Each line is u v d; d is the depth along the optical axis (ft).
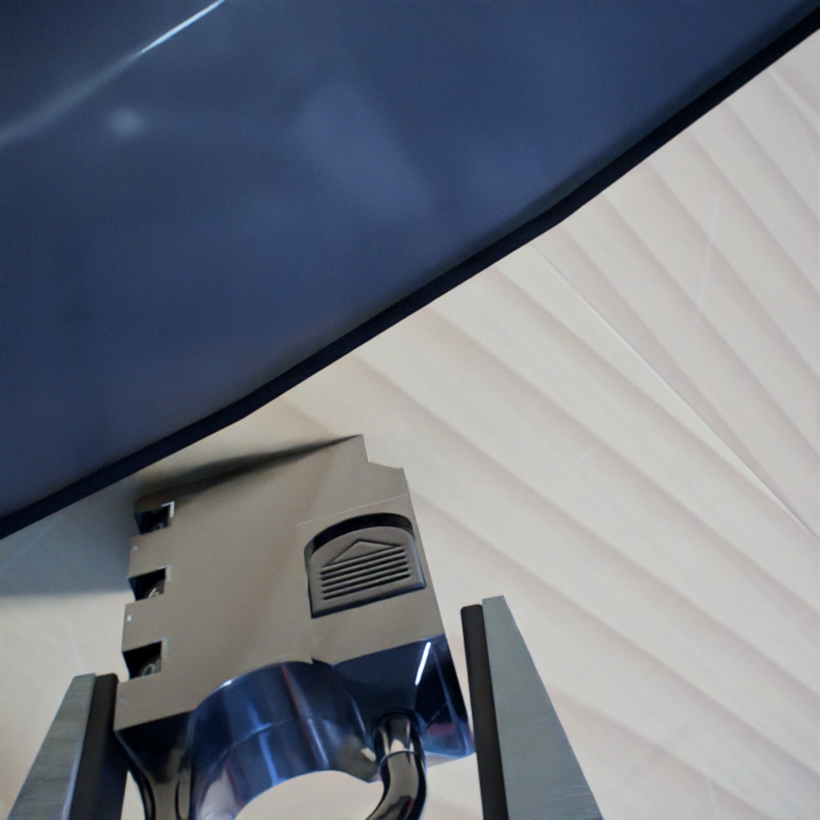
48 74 0.379
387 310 0.401
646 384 0.654
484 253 0.398
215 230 0.392
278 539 0.585
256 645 0.522
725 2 0.386
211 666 0.517
